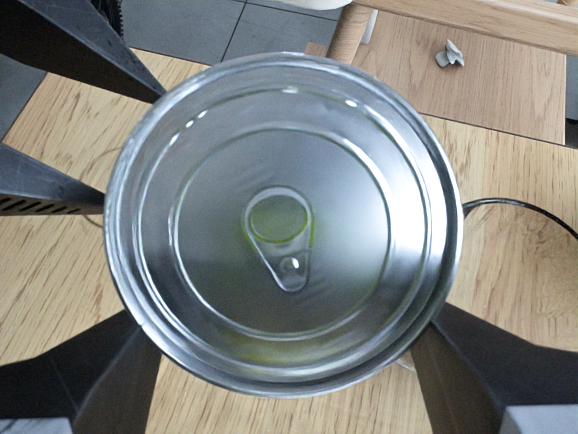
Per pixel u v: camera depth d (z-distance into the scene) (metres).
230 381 0.107
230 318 0.105
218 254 0.101
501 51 0.653
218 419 0.262
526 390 0.073
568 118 1.280
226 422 0.262
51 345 0.277
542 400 0.071
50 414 0.070
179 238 0.100
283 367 0.108
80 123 0.352
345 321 0.105
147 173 0.096
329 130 0.094
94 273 0.298
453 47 0.611
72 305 0.288
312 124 0.094
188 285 0.103
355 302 0.104
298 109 0.093
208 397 0.267
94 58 0.145
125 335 0.096
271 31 1.400
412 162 0.095
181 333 0.106
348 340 0.106
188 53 1.346
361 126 0.094
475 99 0.611
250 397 0.268
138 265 0.102
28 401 0.072
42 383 0.077
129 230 0.100
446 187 0.097
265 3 1.455
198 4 1.442
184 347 0.107
